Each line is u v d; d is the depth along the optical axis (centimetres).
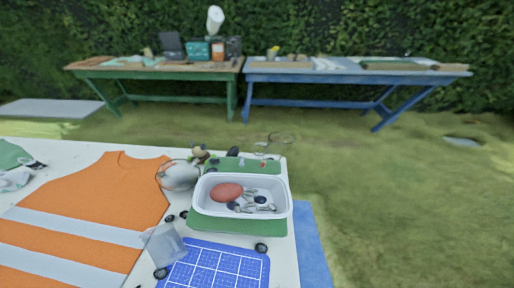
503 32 130.5
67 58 192.9
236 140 177.1
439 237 97.3
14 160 55.0
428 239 99.2
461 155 147.7
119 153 55.9
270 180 29.6
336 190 122.9
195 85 210.2
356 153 154.6
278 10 133.5
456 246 94.6
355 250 94.6
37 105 241.3
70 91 246.3
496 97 176.6
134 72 146.6
